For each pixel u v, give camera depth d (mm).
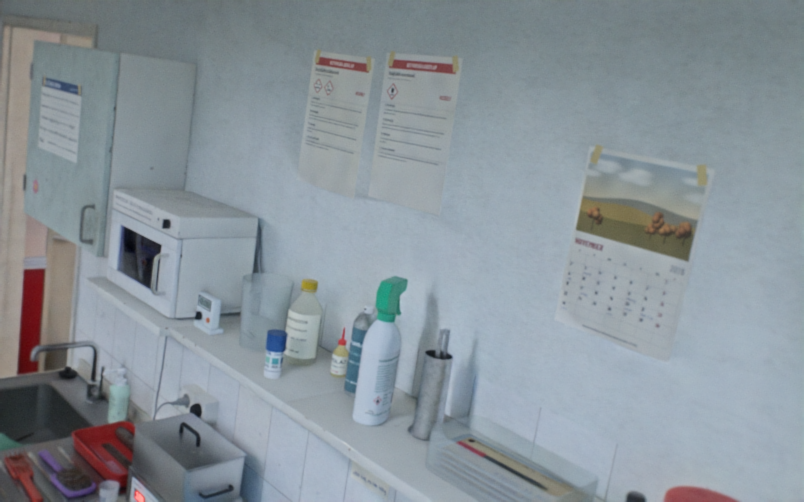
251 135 1964
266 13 1907
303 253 1818
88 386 2472
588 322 1267
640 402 1204
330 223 1743
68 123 2202
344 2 1694
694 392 1141
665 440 1175
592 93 1254
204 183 2135
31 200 2429
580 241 1275
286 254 1866
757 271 1073
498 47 1391
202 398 2100
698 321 1135
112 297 1911
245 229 1866
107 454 2178
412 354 1563
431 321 1523
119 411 2341
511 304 1381
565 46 1289
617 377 1232
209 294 1761
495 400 1411
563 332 1303
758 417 1076
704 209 1124
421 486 1210
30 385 2558
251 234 1881
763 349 1069
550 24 1310
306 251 1809
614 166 1228
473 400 1449
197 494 1779
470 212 1446
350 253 1696
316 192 1778
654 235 1181
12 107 3350
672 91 1157
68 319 4094
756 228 1073
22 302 3727
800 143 1030
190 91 2153
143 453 1886
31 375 2622
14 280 3539
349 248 1698
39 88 2361
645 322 1194
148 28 2354
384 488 1630
